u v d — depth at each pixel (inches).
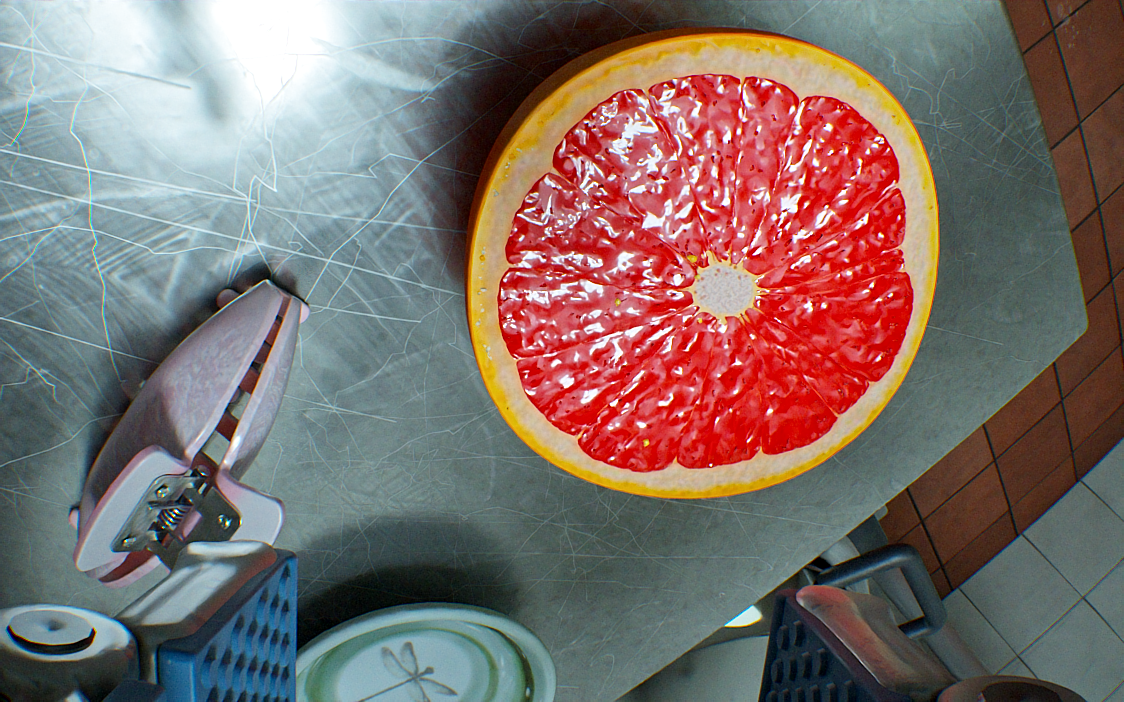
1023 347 12.93
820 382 8.36
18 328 8.00
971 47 10.02
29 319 8.00
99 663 2.49
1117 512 74.47
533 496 11.11
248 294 8.21
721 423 8.37
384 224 8.84
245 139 7.98
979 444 70.08
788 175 7.41
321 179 8.41
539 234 7.27
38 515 9.01
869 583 57.55
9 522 8.92
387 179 8.62
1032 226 11.78
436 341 9.65
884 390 8.55
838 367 8.33
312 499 10.10
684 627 13.34
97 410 8.71
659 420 8.23
